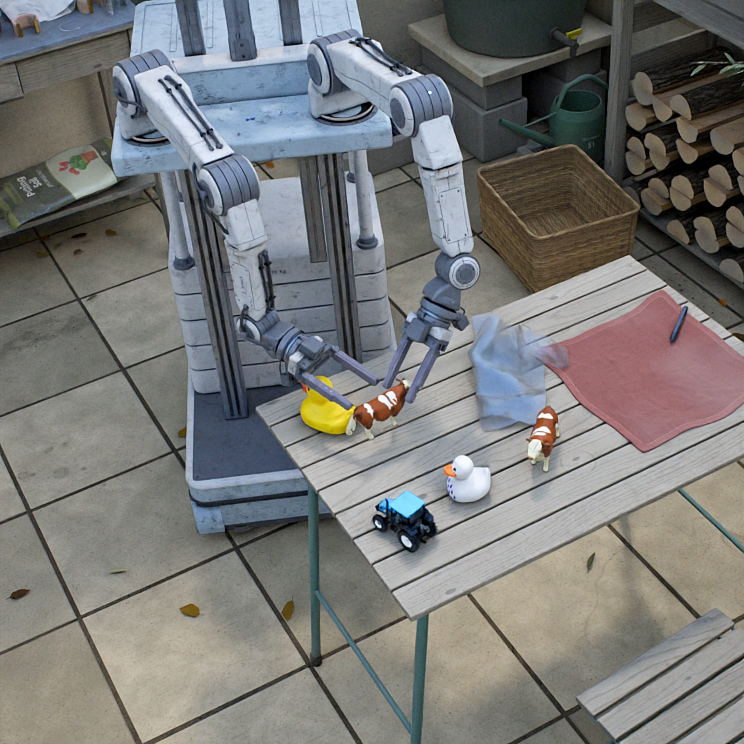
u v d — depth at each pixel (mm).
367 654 2840
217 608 2970
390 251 4051
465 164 4427
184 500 3251
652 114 3788
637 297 2614
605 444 2283
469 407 2384
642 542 3041
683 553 3006
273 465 3009
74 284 4024
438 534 2143
